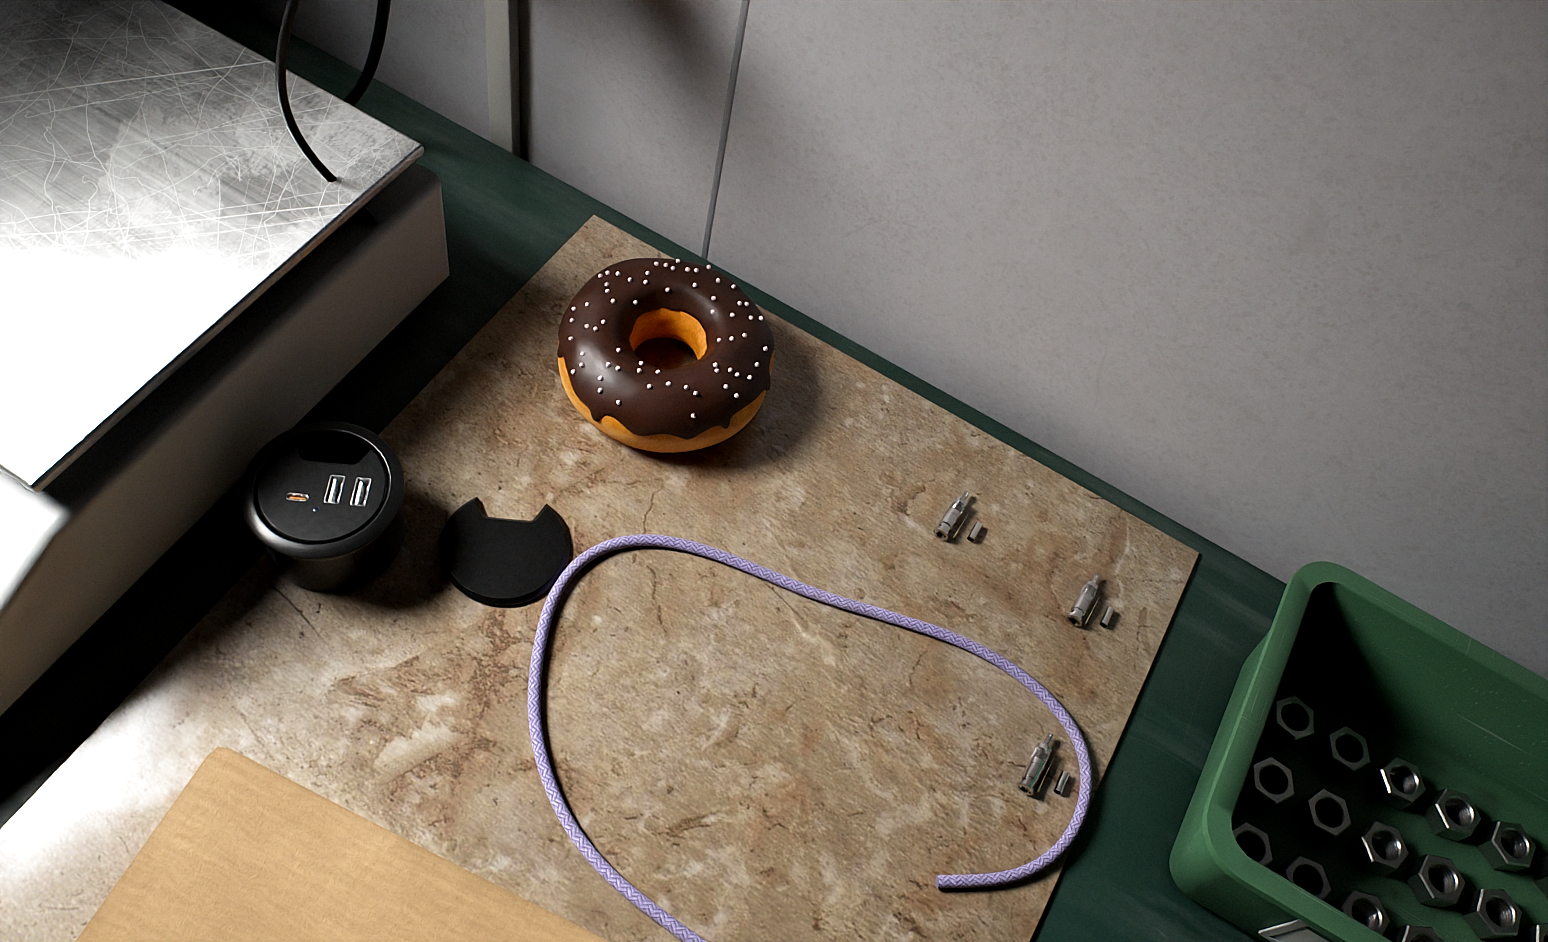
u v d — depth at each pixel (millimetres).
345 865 454
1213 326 517
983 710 530
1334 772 534
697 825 486
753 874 479
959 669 539
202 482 500
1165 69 445
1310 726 534
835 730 516
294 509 490
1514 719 510
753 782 499
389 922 446
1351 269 463
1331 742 532
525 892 462
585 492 560
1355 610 515
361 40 685
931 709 527
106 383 443
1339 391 506
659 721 507
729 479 575
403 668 503
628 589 537
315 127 525
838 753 510
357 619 511
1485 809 536
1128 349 552
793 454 587
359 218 530
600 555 541
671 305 583
